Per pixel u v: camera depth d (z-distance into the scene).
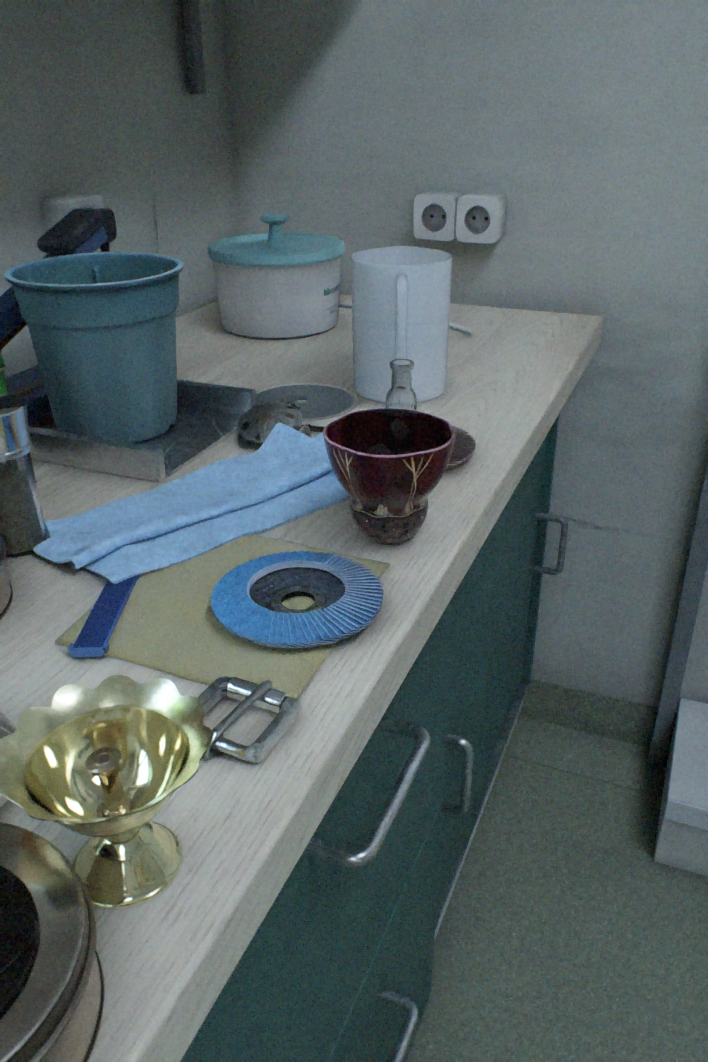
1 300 0.834
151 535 0.651
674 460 1.349
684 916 1.280
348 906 0.649
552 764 1.569
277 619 0.536
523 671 1.587
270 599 0.577
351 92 1.295
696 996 1.168
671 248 1.218
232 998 0.467
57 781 0.372
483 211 1.269
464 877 1.349
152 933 0.359
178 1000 0.336
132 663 0.526
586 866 1.365
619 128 1.177
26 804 0.333
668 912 1.287
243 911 0.382
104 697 0.392
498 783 1.528
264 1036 0.525
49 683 0.509
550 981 1.191
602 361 1.326
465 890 1.327
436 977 1.199
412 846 0.820
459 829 1.173
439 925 1.154
